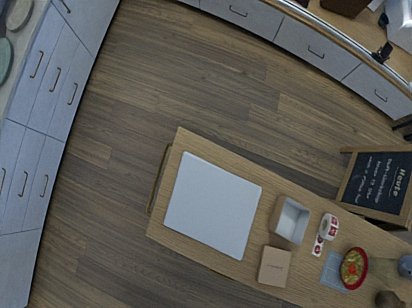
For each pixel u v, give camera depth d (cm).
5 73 109.2
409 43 145.8
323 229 97.8
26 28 116.0
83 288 184.6
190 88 200.5
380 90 170.5
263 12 170.0
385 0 160.5
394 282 97.9
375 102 187.5
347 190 166.8
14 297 154.1
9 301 147.7
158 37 205.2
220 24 206.2
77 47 166.2
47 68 140.4
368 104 199.5
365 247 100.1
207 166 103.3
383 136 196.6
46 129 158.1
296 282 99.0
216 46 204.1
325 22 153.8
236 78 201.3
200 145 104.9
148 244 188.6
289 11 157.5
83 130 197.5
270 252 97.5
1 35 116.1
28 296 175.3
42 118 150.2
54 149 174.7
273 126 197.4
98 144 196.3
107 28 206.6
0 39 111.6
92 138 196.8
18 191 141.6
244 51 203.7
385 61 154.6
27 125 136.4
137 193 192.4
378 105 188.2
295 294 98.5
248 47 204.1
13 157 129.7
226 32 205.5
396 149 134.4
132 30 206.1
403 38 145.2
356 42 152.6
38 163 158.2
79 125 197.9
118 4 209.0
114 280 185.6
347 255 96.6
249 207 101.6
